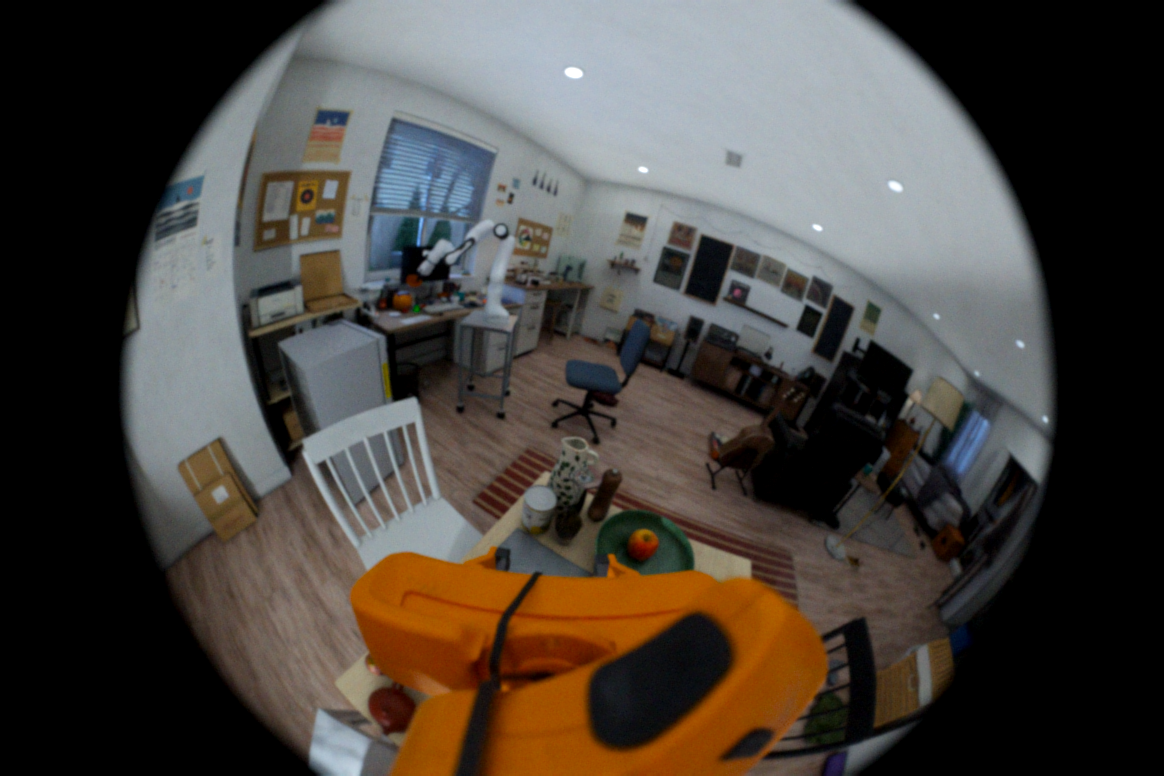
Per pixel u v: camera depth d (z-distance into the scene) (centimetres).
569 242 415.1
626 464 200.8
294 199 68.5
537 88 116.8
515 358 320.8
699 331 364.9
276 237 70.1
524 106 146.6
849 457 129.9
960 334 107.1
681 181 266.9
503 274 167.4
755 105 79.0
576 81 105.2
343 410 89.3
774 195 192.9
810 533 158.2
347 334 96.2
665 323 389.8
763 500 190.4
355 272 144.2
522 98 132.3
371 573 8.2
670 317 401.8
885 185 65.8
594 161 274.8
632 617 9.8
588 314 456.1
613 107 136.2
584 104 137.8
